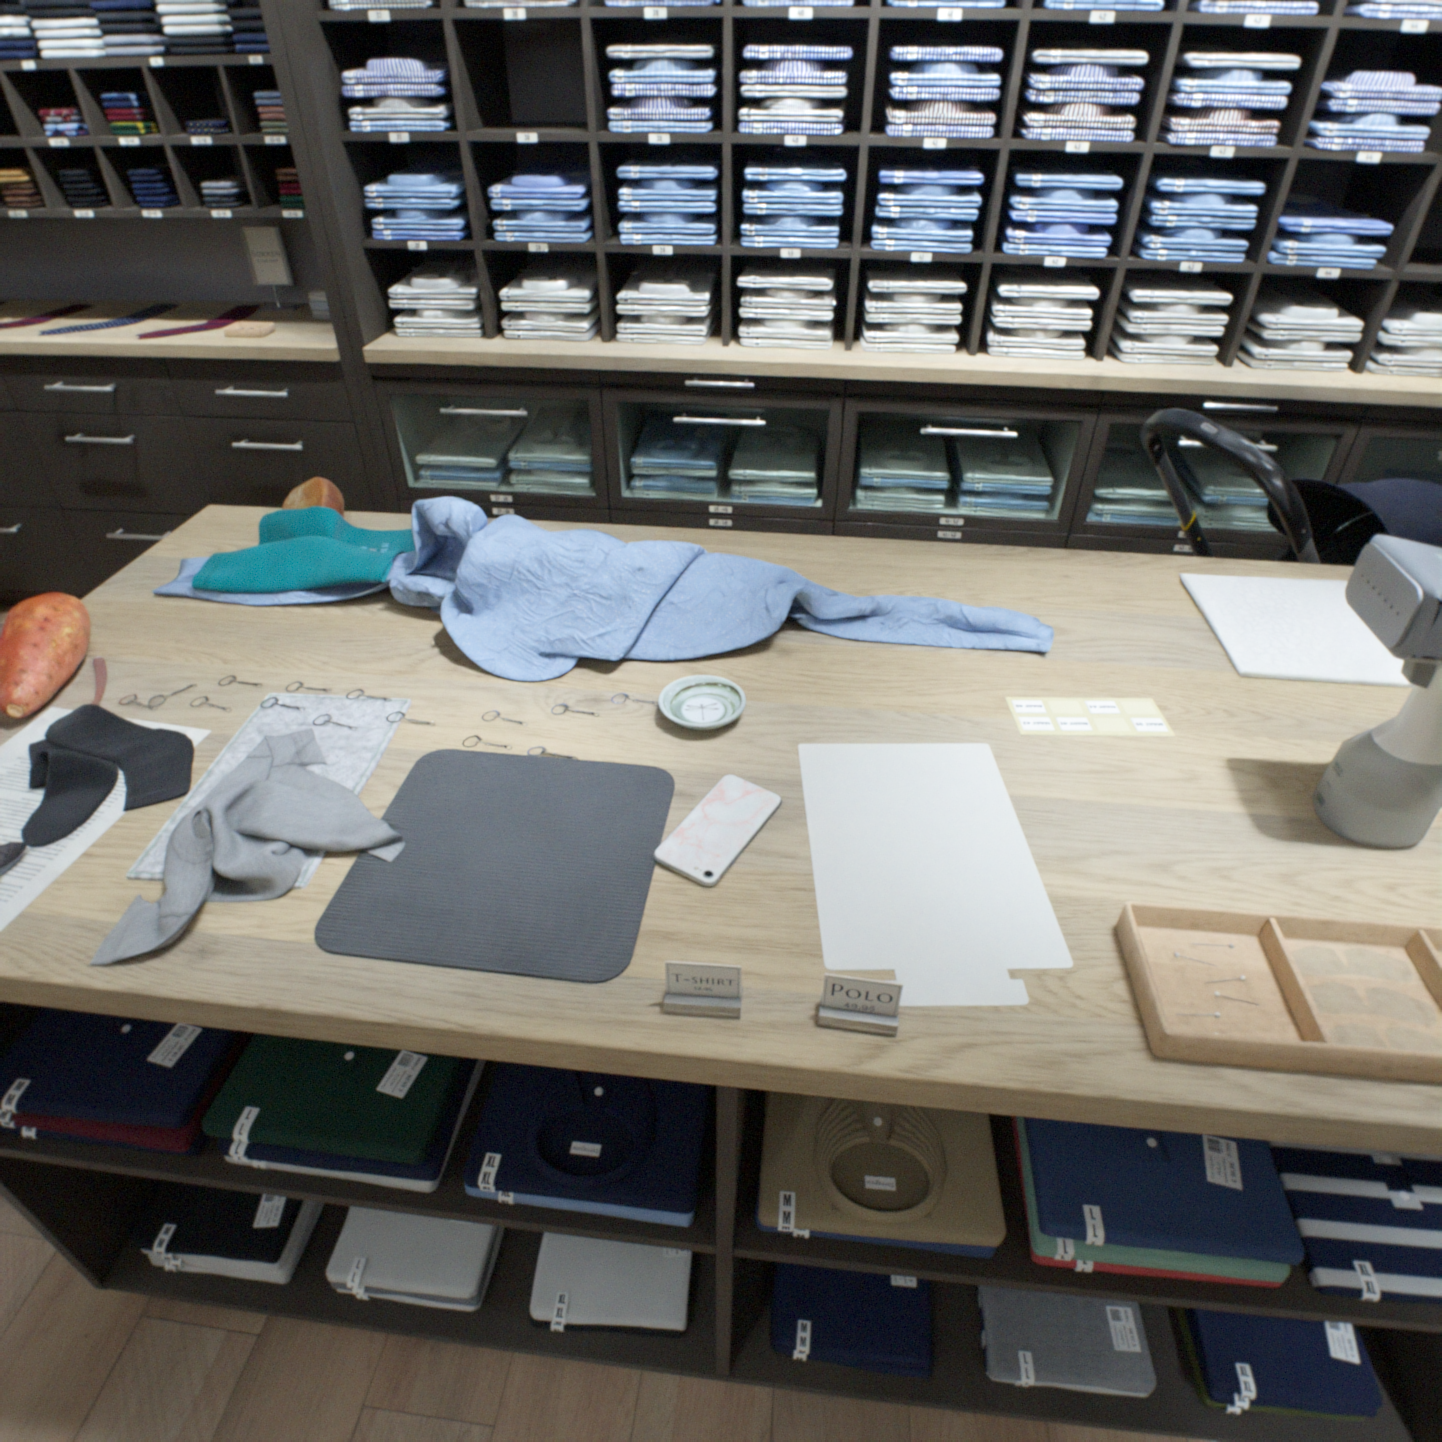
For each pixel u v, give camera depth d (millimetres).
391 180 2177
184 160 2222
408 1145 963
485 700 1037
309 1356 1299
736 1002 697
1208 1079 659
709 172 2084
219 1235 1242
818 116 1990
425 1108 997
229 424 2485
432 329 2367
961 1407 1157
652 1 1898
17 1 2070
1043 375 2151
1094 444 2251
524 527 1119
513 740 978
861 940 761
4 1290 1360
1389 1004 702
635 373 2279
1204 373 2154
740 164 2265
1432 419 2120
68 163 2322
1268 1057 657
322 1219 1341
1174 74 1966
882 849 847
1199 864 833
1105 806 897
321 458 2515
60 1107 994
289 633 1152
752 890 807
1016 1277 935
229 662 1098
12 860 814
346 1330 1327
